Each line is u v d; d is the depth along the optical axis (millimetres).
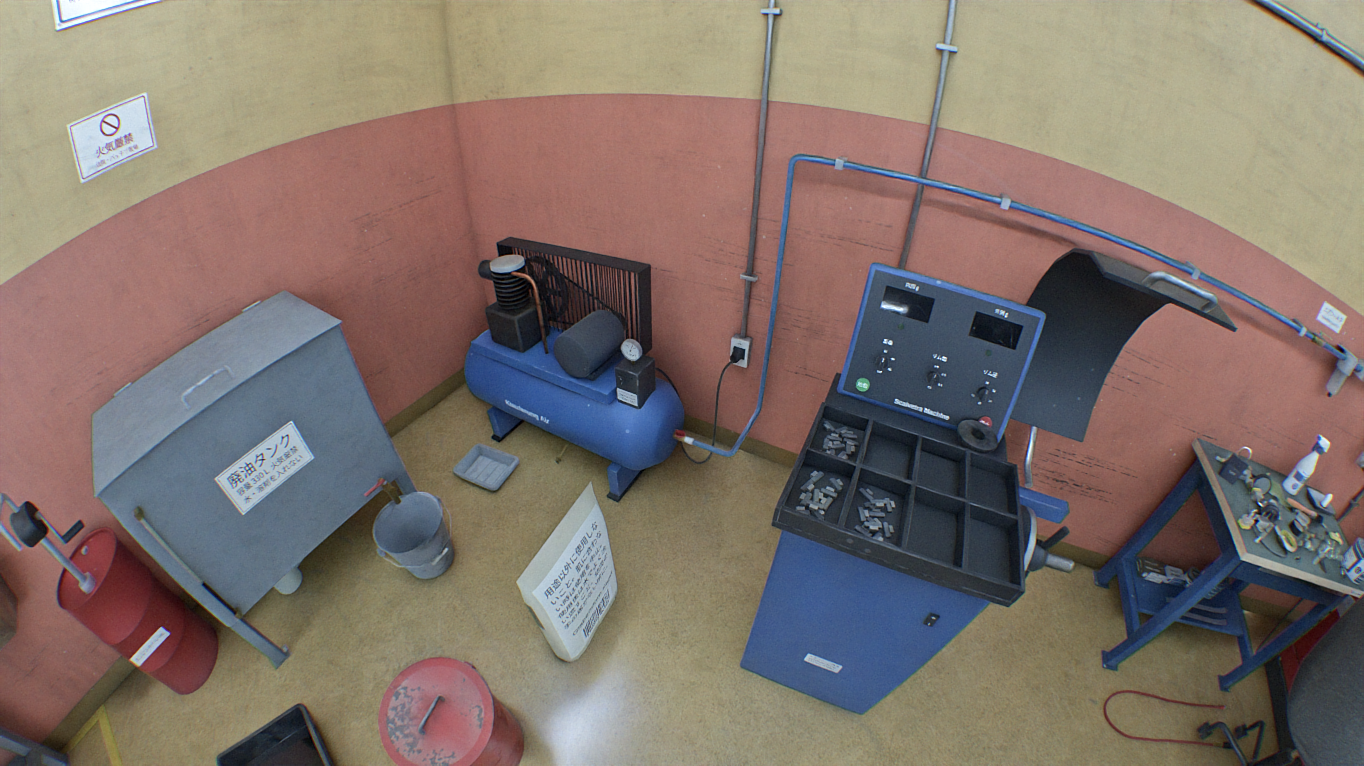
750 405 1984
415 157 1749
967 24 907
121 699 664
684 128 1449
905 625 842
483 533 1697
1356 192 404
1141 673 1112
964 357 969
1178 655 1118
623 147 1589
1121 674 1135
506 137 1794
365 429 1344
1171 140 767
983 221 1177
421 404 2226
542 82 1572
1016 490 813
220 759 680
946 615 770
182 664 838
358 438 1324
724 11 1171
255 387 950
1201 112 672
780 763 1078
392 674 1181
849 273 1472
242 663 1038
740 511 1865
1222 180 720
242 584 957
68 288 576
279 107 1113
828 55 1127
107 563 653
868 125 1190
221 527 888
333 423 1222
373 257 1733
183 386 868
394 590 1436
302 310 1228
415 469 1936
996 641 1348
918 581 755
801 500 846
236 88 930
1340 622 408
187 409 795
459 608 1423
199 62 759
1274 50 425
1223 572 788
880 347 1049
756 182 1424
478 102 1752
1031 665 1250
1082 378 1163
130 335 835
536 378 1786
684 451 2049
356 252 1647
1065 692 1139
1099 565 1526
